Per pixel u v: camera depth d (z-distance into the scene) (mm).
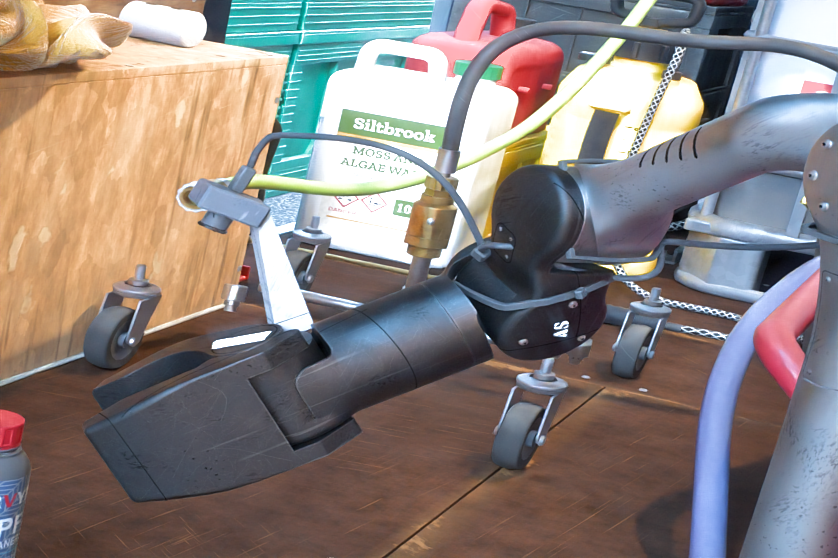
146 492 919
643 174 863
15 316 1489
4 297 1462
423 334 930
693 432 1668
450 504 1373
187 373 911
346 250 2244
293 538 1254
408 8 5487
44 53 1354
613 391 1772
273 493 1339
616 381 1812
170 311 1767
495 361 1821
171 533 1229
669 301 2201
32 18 1333
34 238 1474
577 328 953
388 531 1295
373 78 2183
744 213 2291
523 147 2428
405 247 2215
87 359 1573
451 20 2766
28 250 1472
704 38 1624
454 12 2761
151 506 1275
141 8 1749
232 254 1860
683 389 1819
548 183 899
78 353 1617
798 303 1212
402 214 2207
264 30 4603
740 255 2289
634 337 1795
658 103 2208
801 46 1610
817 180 744
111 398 971
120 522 1235
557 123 2313
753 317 2217
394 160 2192
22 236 1455
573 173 908
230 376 903
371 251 2230
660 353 1958
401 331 930
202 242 1781
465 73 1641
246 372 905
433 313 933
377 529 1296
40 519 1219
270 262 941
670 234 2728
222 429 910
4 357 1496
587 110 2259
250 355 905
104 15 1377
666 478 1516
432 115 2162
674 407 1746
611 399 1741
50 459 1340
